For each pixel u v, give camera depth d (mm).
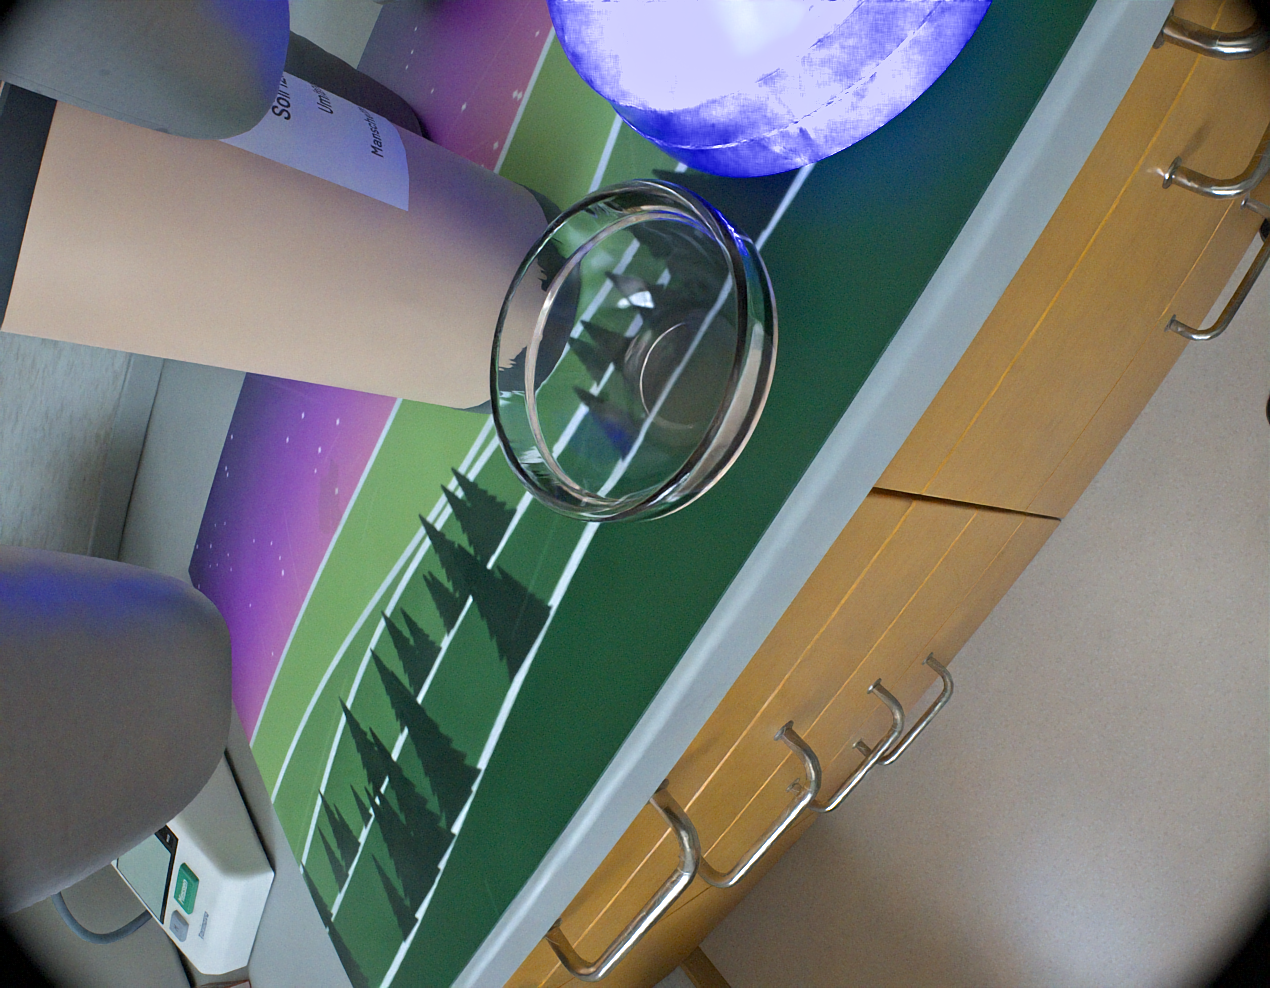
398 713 293
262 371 196
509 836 241
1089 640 855
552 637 235
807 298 182
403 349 204
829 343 177
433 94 317
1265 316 744
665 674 202
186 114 51
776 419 185
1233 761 728
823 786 780
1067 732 861
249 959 400
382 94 296
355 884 310
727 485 194
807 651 365
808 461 178
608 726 215
